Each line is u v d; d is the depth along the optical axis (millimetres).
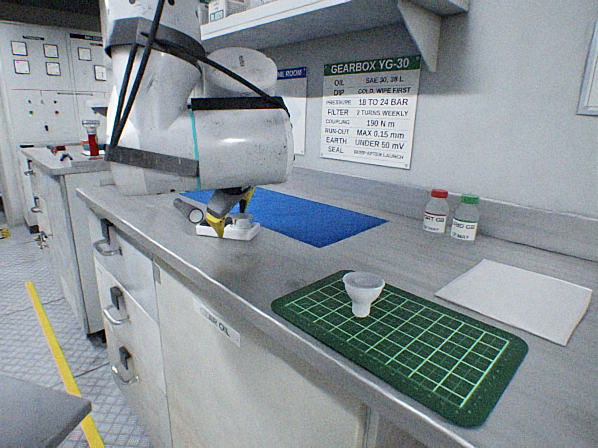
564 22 604
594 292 512
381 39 874
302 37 1012
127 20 355
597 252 616
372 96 916
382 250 667
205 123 391
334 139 1035
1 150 3275
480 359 363
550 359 367
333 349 382
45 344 1716
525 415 296
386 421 413
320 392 432
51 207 1754
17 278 2387
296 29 916
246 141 399
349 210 936
